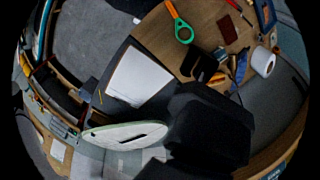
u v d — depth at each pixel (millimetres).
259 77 314
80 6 463
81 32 735
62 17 420
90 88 1107
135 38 253
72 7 406
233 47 258
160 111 521
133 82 364
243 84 403
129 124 299
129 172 577
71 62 1004
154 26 229
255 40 210
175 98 84
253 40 213
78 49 890
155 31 240
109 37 881
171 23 223
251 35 201
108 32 835
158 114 544
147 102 460
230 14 172
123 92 402
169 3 170
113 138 391
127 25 815
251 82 357
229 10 162
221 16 187
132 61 301
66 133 714
